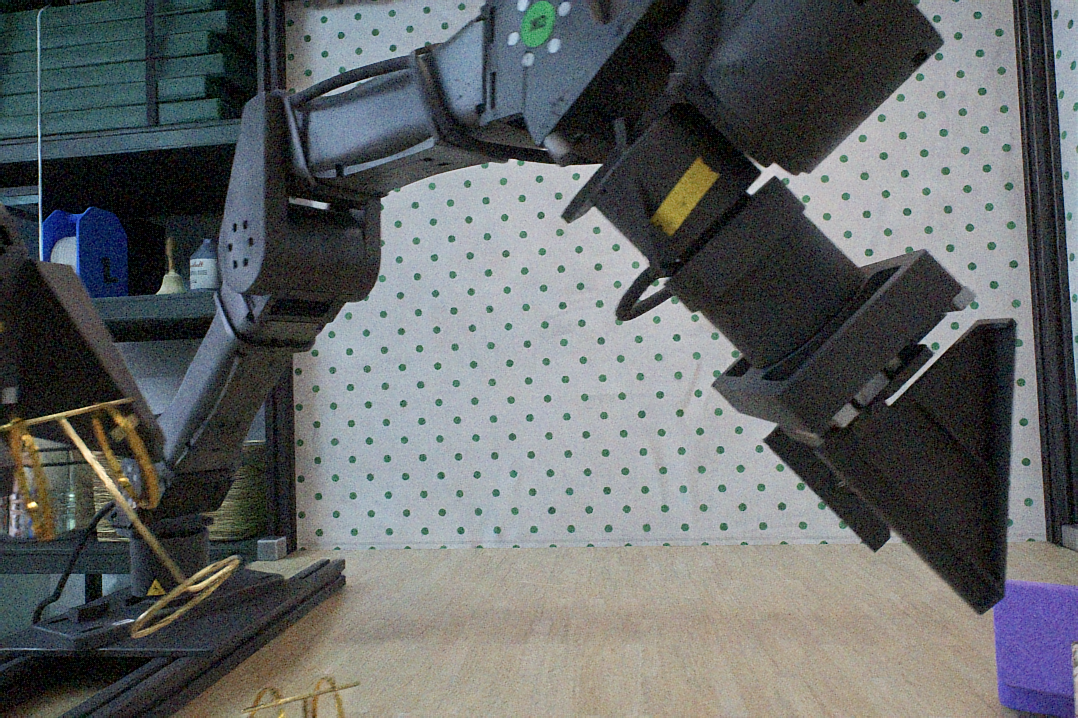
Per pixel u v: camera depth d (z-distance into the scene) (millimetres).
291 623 667
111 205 2439
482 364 976
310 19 1020
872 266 276
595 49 269
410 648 599
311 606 712
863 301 260
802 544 922
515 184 980
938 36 226
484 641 610
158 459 285
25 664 520
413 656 581
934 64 926
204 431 536
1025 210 908
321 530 993
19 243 372
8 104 1865
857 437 248
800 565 819
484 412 974
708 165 262
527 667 550
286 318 475
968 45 922
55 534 1892
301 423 1001
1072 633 418
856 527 325
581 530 954
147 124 1803
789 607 671
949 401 247
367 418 991
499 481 968
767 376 277
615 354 957
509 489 966
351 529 988
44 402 296
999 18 919
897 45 223
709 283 268
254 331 471
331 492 993
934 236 919
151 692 465
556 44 282
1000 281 908
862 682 501
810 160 252
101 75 1839
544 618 664
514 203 979
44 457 1907
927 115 925
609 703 482
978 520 247
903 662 533
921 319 238
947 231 917
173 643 527
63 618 566
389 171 405
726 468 937
